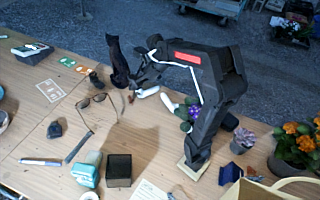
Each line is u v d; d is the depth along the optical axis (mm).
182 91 2292
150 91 950
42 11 3066
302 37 3136
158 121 879
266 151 835
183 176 738
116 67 905
